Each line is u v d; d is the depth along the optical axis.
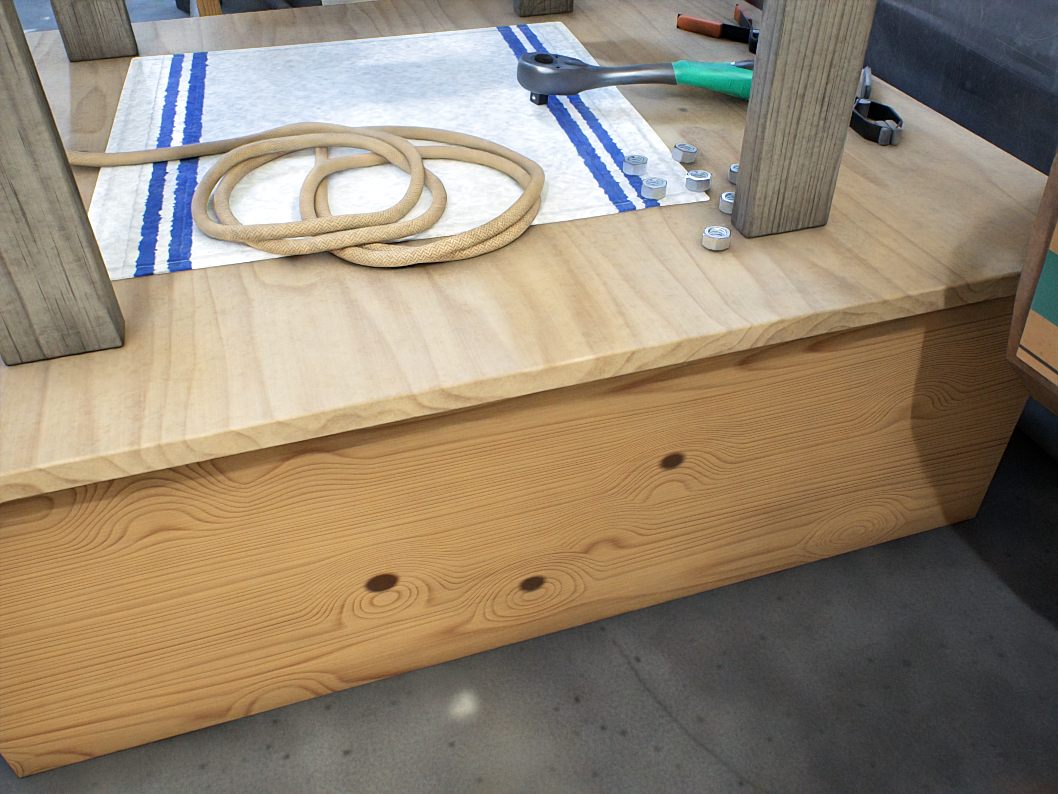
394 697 0.688
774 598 0.760
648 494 0.663
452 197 0.671
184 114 0.794
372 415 0.497
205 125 0.775
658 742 0.660
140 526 0.534
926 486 0.772
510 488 0.613
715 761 0.648
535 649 0.722
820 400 0.659
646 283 0.582
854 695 0.689
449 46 0.932
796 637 0.730
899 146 0.745
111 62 0.903
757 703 0.684
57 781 0.637
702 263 0.601
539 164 0.714
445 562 0.639
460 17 1.015
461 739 0.662
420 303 0.564
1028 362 0.410
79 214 0.477
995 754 0.652
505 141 0.749
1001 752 0.653
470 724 0.671
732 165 0.693
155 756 0.652
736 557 0.748
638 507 0.668
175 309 0.560
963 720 0.673
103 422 0.477
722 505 0.699
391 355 0.522
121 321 0.532
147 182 0.691
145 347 0.529
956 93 0.910
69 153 0.702
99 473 0.464
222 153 0.731
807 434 0.678
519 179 0.677
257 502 0.551
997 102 0.863
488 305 0.563
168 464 0.474
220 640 0.615
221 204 0.640
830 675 0.703
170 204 0.663
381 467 0.565
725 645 0.724
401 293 0.573
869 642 0.726
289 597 0.611
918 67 0.954
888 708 0.681
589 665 0.710
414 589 0.646
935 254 0.610
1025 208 0.661
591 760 0.649
